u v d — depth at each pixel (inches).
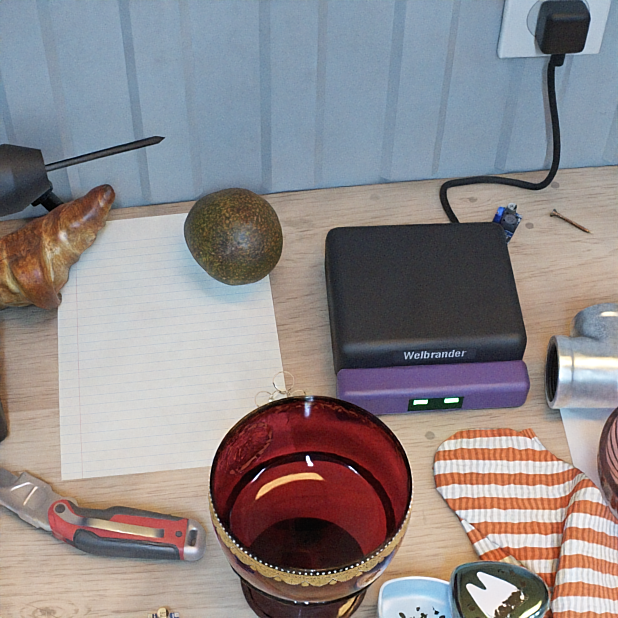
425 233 35.28
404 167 38.60
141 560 30.90
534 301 36.30
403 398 32.99
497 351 33.21
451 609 28.82
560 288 36.62
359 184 39.39
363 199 38.69
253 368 34.65
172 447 33.00
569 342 32.82
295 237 37.67
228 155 37.36
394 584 29.91
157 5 31.82
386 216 38.26
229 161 37.58
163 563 30.87
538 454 32.63
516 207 37.96
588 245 37.70
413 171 38.81
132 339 35.19
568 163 39.90
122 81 34.19
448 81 35.93
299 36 33.48
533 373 34.69
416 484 32.44
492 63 35.62
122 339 35.19
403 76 35.30
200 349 35.02
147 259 37.03
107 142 36.11
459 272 34.42
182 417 33.60
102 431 33.26
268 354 34.95
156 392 34.09
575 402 32.82
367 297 33.82
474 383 33.05
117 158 36.74
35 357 34.75
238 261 34.28
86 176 37.18
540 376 34.63
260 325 35.58
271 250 34.66
